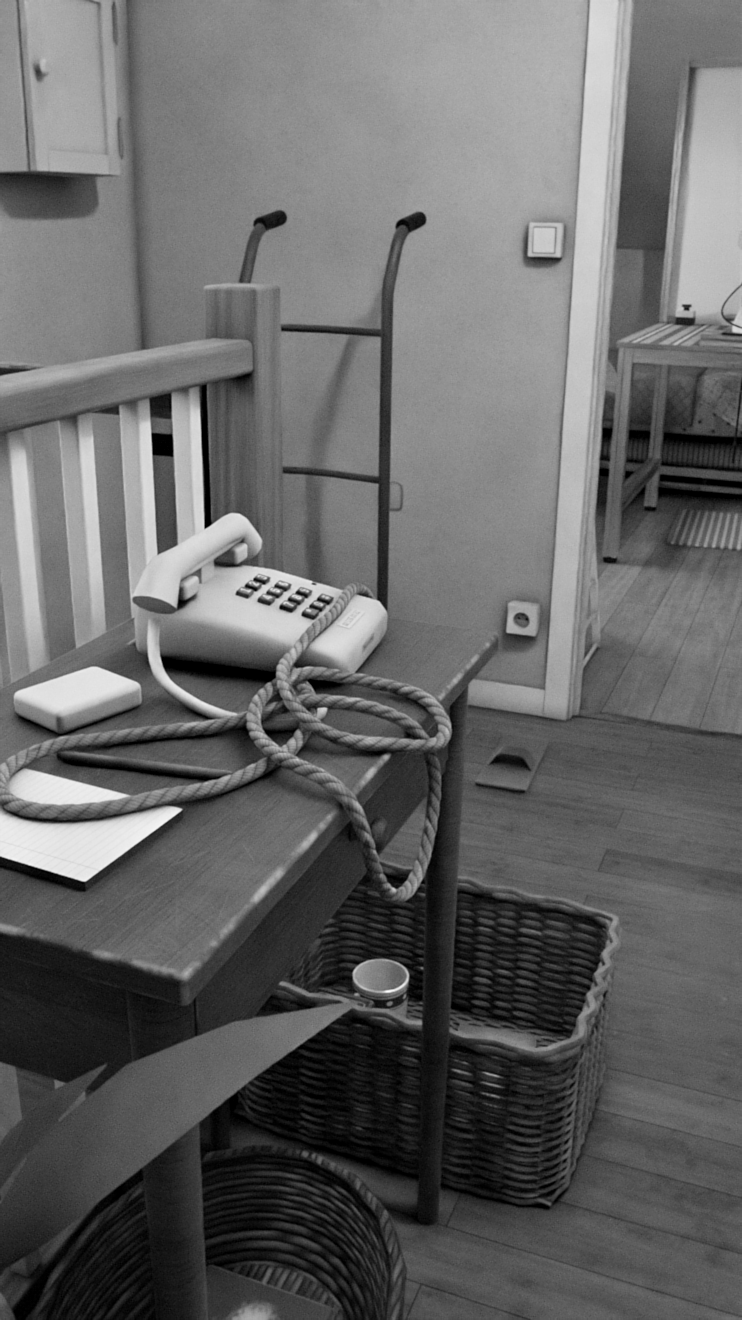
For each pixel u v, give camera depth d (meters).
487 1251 1.374
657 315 5.795
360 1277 1.277
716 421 4.949
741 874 2.188
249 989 0.792
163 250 2.851
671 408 4.994
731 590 3.884
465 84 2.471
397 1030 1.409
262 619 1.039
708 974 1.894
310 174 2.657
